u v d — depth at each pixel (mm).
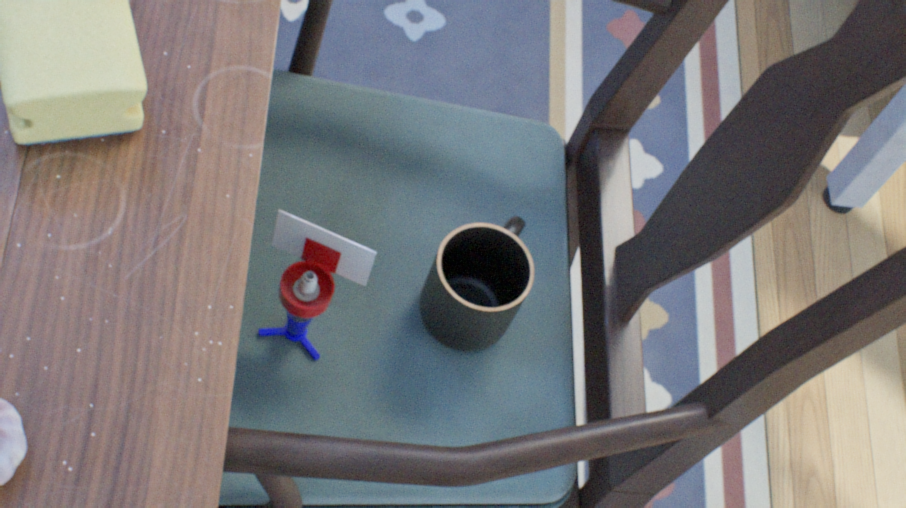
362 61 1951
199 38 992
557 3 2073
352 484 1173
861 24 977
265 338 1215
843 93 984
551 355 1265
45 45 895
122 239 907
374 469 984
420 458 988
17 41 894
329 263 1150
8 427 798
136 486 833
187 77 975
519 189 1342
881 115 1862
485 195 1331
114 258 899
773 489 1779
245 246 923
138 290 892
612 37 2064
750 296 1901
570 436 1013
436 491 1189
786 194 1032
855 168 1921
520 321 1275
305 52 1349
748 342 1867
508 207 1330
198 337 886
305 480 1165
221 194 937
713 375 1039
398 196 1310
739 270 1918
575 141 1407
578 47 2042
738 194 1099
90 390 855
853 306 899
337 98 1347
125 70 900
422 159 1335
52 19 905
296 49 1355
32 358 857
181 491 838
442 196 1320
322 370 1212
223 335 890
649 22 1261
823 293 1935
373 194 1306
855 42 980
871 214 2016
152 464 842
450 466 990
